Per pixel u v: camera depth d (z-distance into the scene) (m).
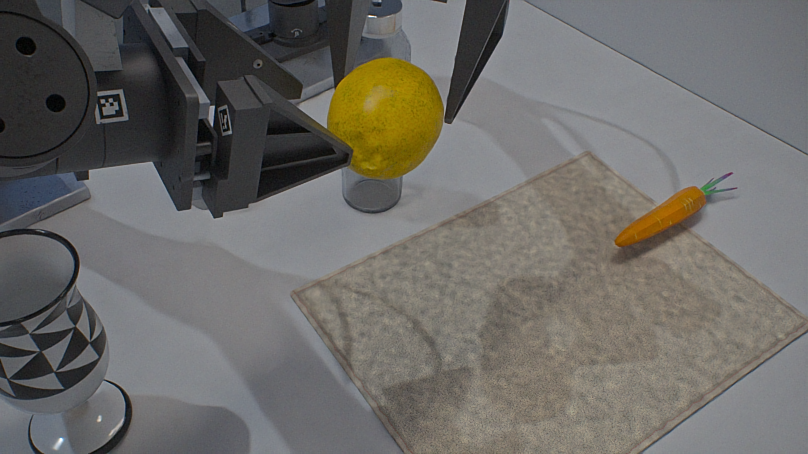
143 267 0.751
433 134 0.493
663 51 1.007
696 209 0.812
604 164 0.886
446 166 0.877
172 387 0.659
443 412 0.649
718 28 0.934
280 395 0.658
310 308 0.720
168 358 0.679
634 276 0.768
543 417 0.651
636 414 0.658
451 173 0.869
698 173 0.889
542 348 0.701
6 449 0.614
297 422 0.641
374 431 0.639
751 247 0.810
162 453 0.617
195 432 0.631
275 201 0.824
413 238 0.789
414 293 0.738
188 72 0.383
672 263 0.783
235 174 0.393
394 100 0.473
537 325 0.719
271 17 0.972
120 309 0.714
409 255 0.773
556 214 0.825
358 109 0.472
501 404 0.658
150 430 0.630
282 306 0.725
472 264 0.768
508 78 1.005
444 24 1.091
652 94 0.995
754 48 0.912
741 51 0.925
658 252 0.792
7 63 0.284
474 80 0.534
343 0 0.500
